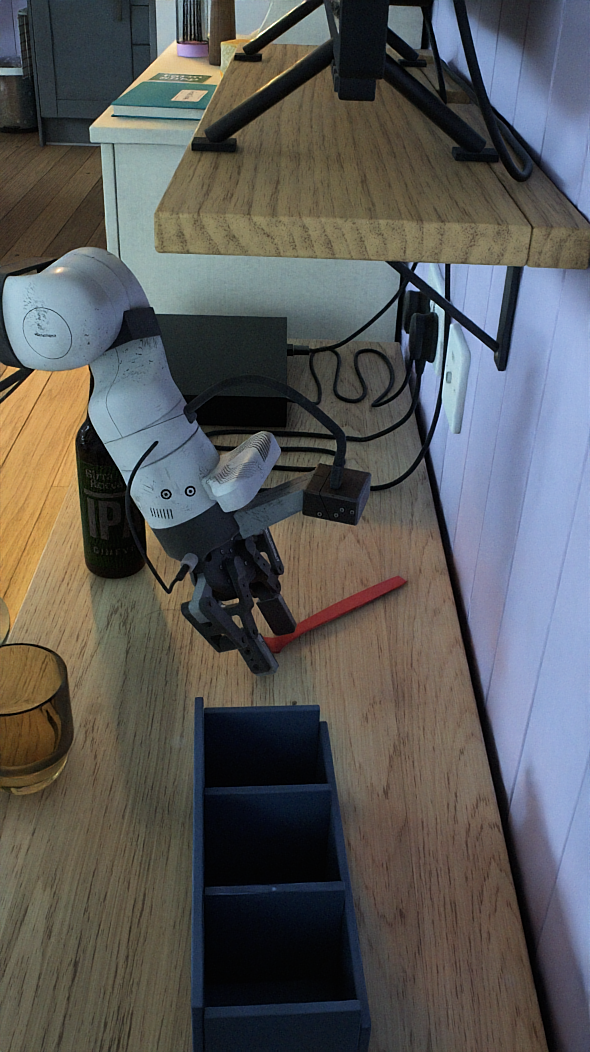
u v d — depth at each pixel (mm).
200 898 522
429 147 725
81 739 756
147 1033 560
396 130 776
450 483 1024
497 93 844
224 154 681
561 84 639
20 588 1920
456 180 639
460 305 1000
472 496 905
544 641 639
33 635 859
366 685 819
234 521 761
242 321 1394
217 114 809
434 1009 578
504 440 777
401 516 1047
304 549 988
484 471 853
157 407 716
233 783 693
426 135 763
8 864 655
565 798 580
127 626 875
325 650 856
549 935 599
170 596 914
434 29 1262
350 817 700
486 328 864
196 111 1411
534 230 553
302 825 617
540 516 660
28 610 889
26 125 5556
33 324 668
